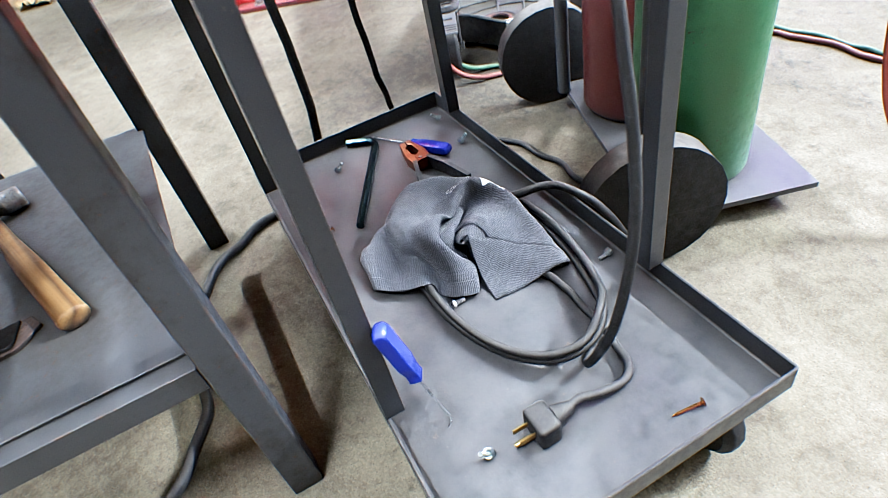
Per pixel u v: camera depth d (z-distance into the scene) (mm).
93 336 580
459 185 777
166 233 688
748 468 624
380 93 1409
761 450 635
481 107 1276
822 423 644
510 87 1203
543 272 686
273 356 858
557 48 1119
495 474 530
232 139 1373
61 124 369
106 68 838
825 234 841
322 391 796
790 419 654
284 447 636
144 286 455
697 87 777
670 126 524
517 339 636
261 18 1963
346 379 804
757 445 640
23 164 1474
